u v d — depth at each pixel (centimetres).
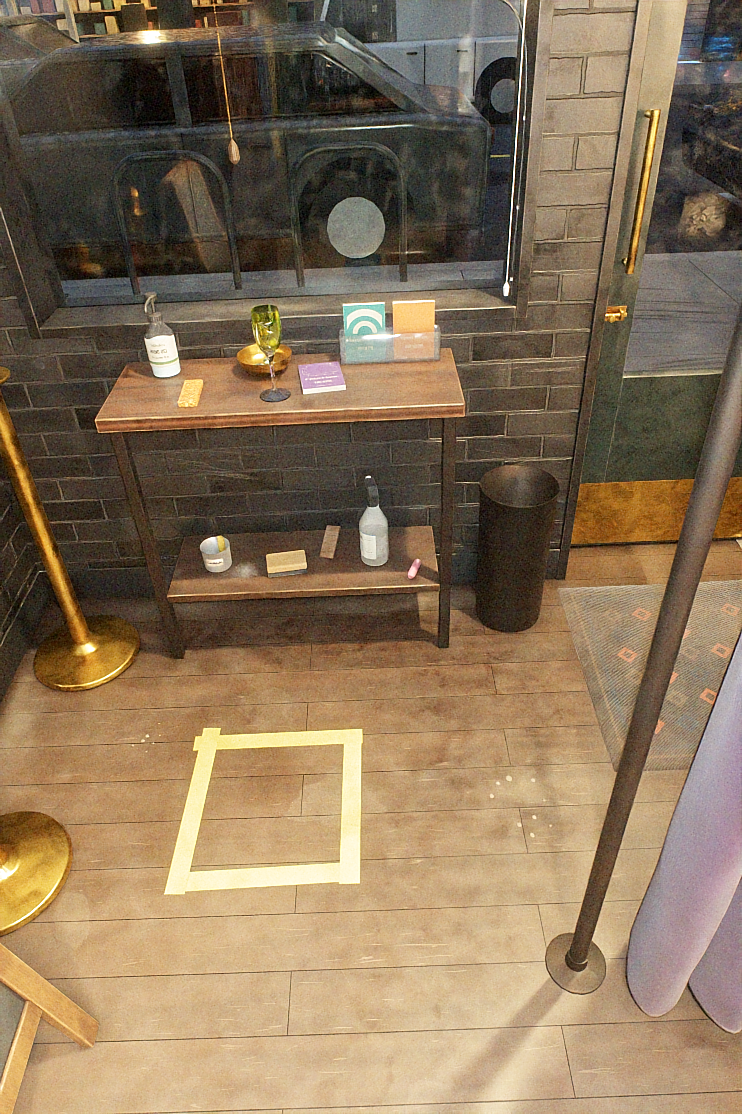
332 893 164.2
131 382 185.7
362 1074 136.9
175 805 183.1
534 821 176.1
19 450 182.2
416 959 152.5
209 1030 143.6
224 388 180.9
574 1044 139.3
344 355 193.6
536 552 207.7
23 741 200.3
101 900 164.8
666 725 195.9
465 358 198.1
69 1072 138.8
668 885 120.2
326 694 209.4
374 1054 139.3
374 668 216.5
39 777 191.0
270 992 148.6
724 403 74.0
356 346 187.6
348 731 198.9
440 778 186.4
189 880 167.7
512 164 185.4
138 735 200.5
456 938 155.5
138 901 164.3
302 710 205.2
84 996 149.2
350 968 151.6
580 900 160.8
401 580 208.7
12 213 177.7
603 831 121.3
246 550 222.2
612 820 117.8
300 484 221.1
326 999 147.2
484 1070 136.6
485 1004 145.4
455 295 196.6
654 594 236.2
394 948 154.4
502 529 203.2
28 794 187.1
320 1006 146.2
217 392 179.3
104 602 243.9
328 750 194.4
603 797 180.4
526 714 201.2
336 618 233.7
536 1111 131.4
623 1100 132.1
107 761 194.2
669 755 188.5
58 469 216.4
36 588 235.9
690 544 84.3
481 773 187.1
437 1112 131.8
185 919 160.8
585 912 136.0
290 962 153.0
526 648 220.4
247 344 194.6
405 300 195.1
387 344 195.4
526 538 203.4
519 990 147.1
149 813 181.6
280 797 183.8
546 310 190.7
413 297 196.6
